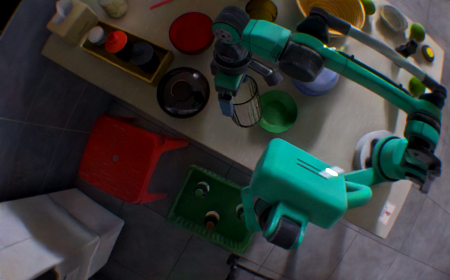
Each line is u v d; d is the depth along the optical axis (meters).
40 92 0.824
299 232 0.233
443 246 1.365
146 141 0.979
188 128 0.686
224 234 1.398
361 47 0.686
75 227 1.003
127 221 1.417
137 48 0.566
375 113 0.679
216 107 0.686
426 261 1.365
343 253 1.388
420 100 0.303
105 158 0.981
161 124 1.433
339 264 1.385
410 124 0.311
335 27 0.297
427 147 0.295
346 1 0.636
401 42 0.685
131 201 0.973
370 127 0.677
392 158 0.514
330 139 0.678
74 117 1.159
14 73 0.620
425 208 1.384
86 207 1.256
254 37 0.323
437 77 0.679
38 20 0.602
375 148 0.589
